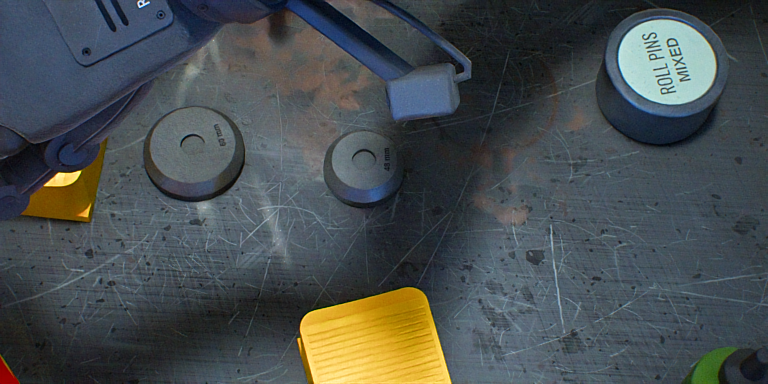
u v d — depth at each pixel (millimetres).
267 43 865
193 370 775
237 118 842
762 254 816
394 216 819
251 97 848
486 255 810
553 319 795
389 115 847
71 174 771
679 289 805
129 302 791
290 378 775
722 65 823
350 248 809
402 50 866
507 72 862
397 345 739
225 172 811
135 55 519
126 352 778
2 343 778
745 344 793
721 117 854
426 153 837
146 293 793
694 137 847
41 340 779
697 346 791
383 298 748
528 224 819
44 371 772
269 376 775
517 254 811
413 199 824
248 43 864
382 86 855
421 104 536
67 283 794
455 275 804
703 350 790
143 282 796
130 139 834
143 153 820
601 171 836
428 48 867
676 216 825
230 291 795
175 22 518
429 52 866
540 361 784
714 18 884
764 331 796
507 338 789
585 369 783
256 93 850
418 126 844
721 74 820
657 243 817
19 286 792
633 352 788
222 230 811
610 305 800
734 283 808
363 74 858
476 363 782
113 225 810
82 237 806
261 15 513
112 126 545
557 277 806
